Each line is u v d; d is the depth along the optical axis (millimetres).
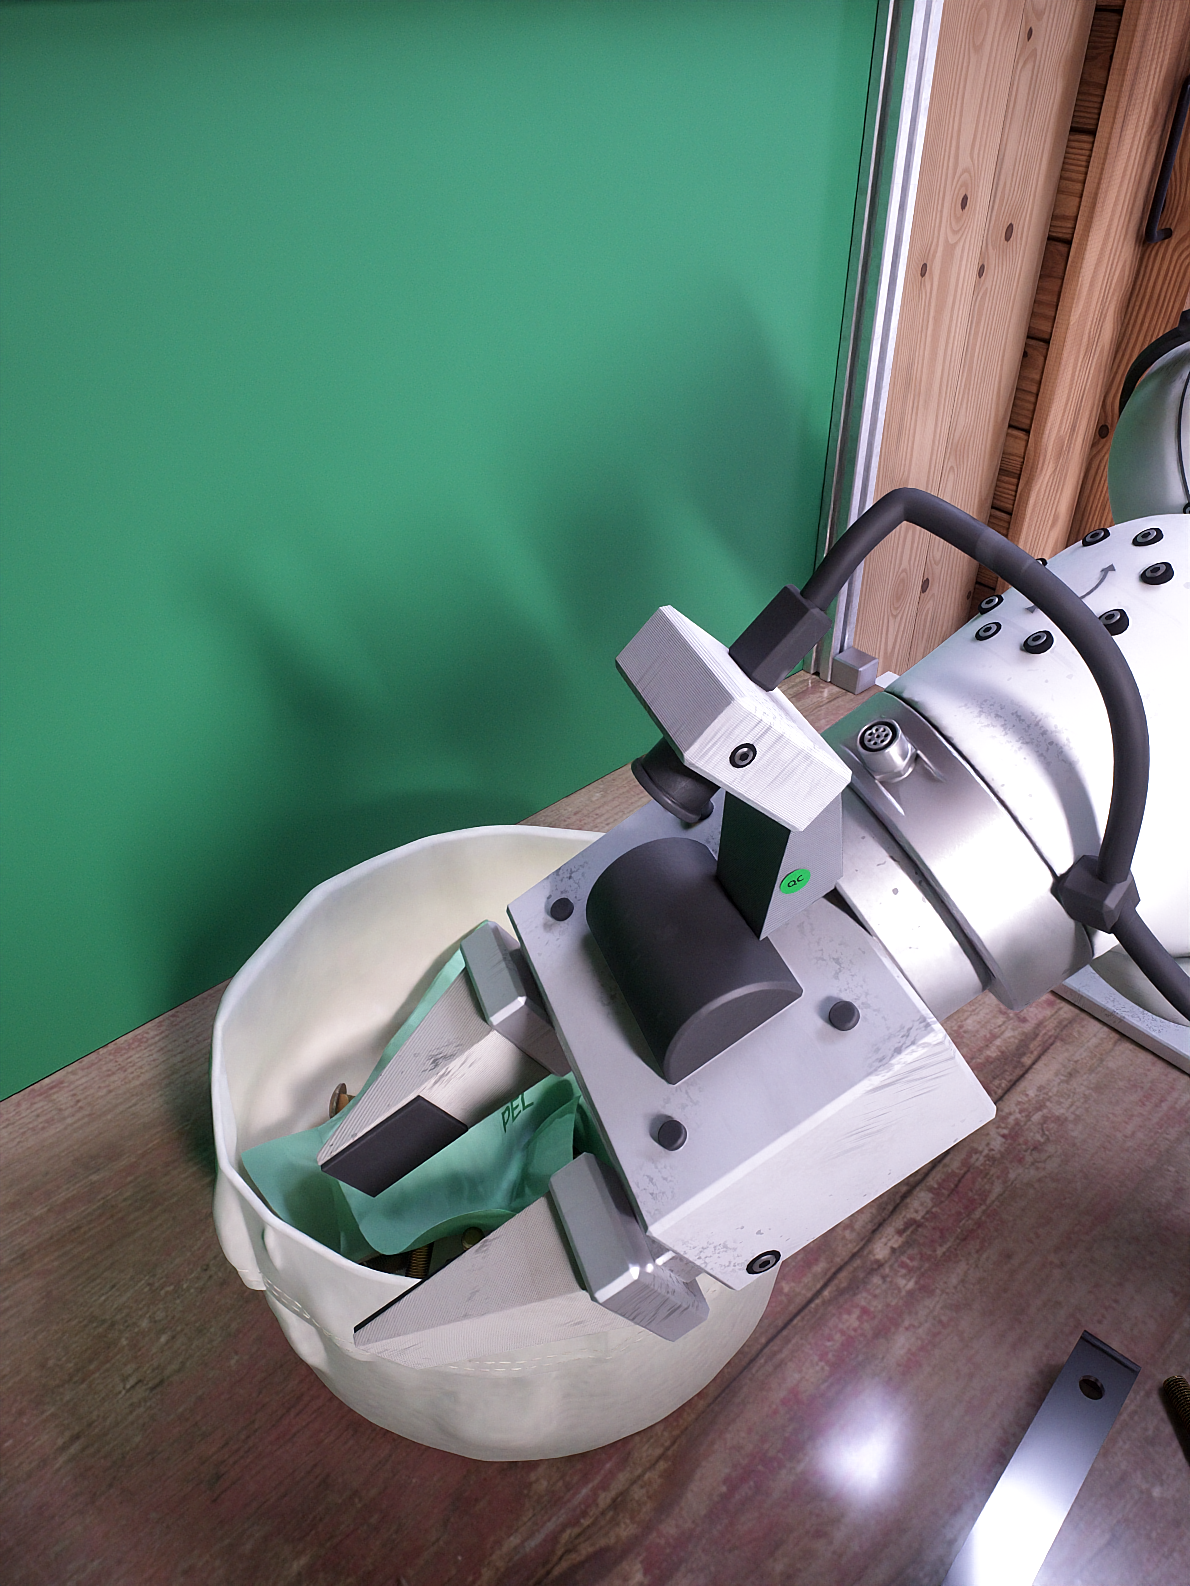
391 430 627
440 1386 450
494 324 641
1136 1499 485
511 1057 293
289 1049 605
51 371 499
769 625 216
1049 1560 467
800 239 775
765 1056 234
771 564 921
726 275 744
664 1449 502
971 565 1765
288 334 563
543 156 614
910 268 1339
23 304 480
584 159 632
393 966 643
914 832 232
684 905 248
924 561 1665
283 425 583
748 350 790
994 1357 533
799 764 206
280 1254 432
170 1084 662
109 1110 647
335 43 517
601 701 854
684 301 730
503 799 829
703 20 644
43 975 634
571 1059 258
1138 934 222
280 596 627
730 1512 482
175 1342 541
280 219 535
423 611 700
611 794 879
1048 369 1566
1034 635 238
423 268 596
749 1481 491
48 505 523
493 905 649
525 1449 477
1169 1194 601
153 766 621
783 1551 470
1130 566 238
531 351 667
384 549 659
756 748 200
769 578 927
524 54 581
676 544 831
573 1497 487
